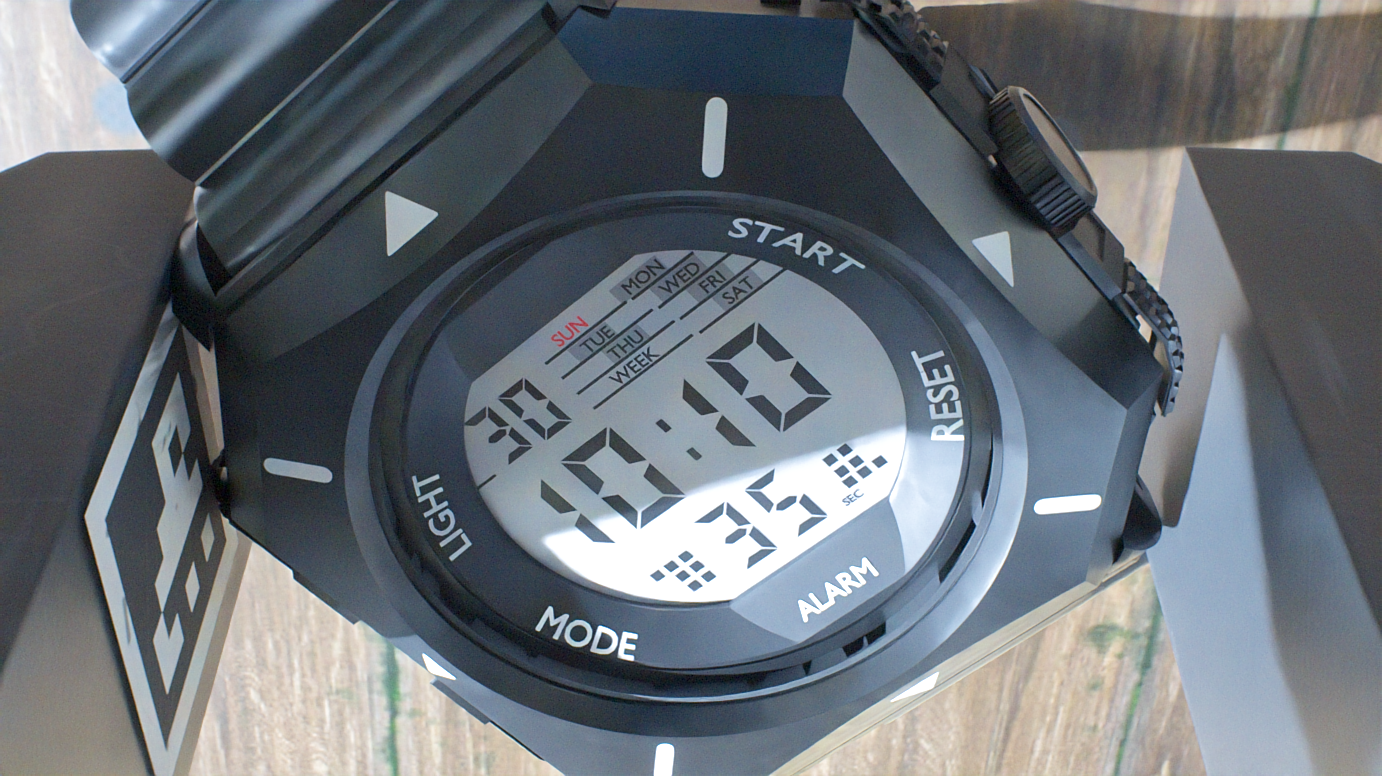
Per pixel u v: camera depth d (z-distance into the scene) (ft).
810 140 0.287
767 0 0.291
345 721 0.833
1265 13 0.640
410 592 0.341
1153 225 0.689
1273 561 0.296
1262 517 0.302
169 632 0.321
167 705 0.319
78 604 0.276
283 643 0.805
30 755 0.255
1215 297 0.330
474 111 0.291
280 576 0.783
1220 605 0.327
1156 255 0.696
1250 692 0.308
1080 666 0.818
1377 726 0.250
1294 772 0.285
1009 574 0.336
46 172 0.347
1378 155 0.673
